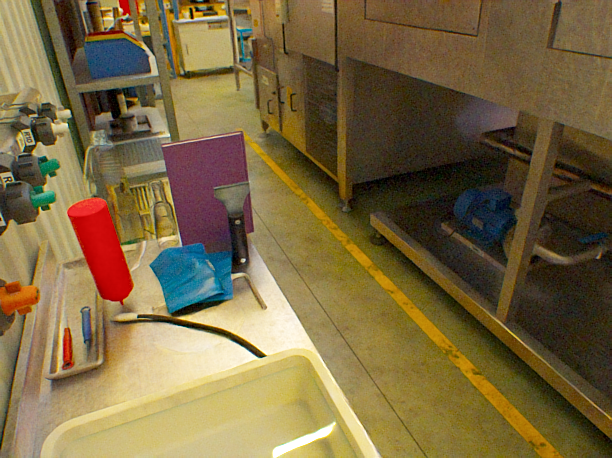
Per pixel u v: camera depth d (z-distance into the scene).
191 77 6.802
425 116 2.830
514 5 1.313
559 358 1.537
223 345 0.661
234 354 0.644
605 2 1.064
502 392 1.616
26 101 0.626
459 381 1.668
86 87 1.682
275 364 0.501
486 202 2.065
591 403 1.377
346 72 2.417
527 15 1.280
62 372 0.605
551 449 1.415
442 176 3.274
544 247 1.872
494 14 1.389
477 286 1.901
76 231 0.645
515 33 1.333
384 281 2.217
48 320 0.717
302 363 0.509
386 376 1.704
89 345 0.667
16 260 0.692
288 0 2.967
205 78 6.689
